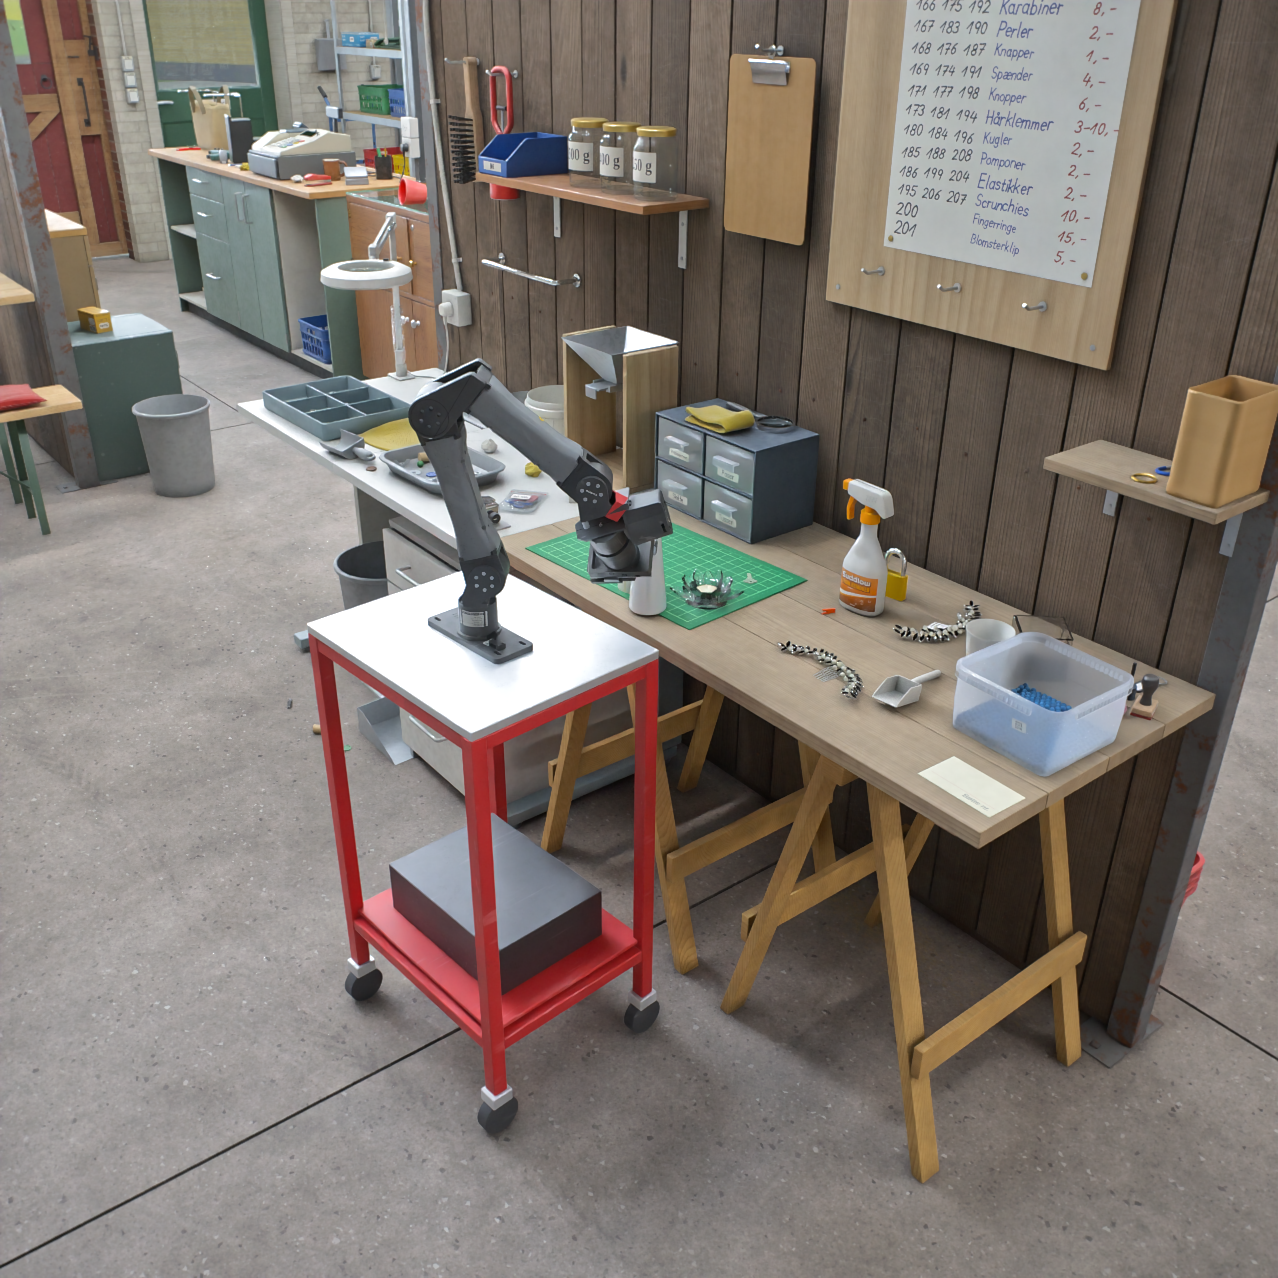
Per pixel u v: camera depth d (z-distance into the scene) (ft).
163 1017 7.463
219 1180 6.436
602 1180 6.475
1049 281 6.245
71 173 27.748
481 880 5.893
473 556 5.997
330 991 7.683
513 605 6.646
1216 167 5.462
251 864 8.794
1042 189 6.124
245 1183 6.423
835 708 5.986
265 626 12.102
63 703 10.746
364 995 7.589
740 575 7.329
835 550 7.700
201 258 22.148
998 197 6.335
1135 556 6.356
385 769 9.897
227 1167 6.509
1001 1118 6.863
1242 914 8.429
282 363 20.712
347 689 11.026
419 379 11.241
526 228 9.891
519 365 10.549
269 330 20.551
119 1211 6.257
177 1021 7.436
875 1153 6.646
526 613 6.562
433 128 10.554
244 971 7.828
